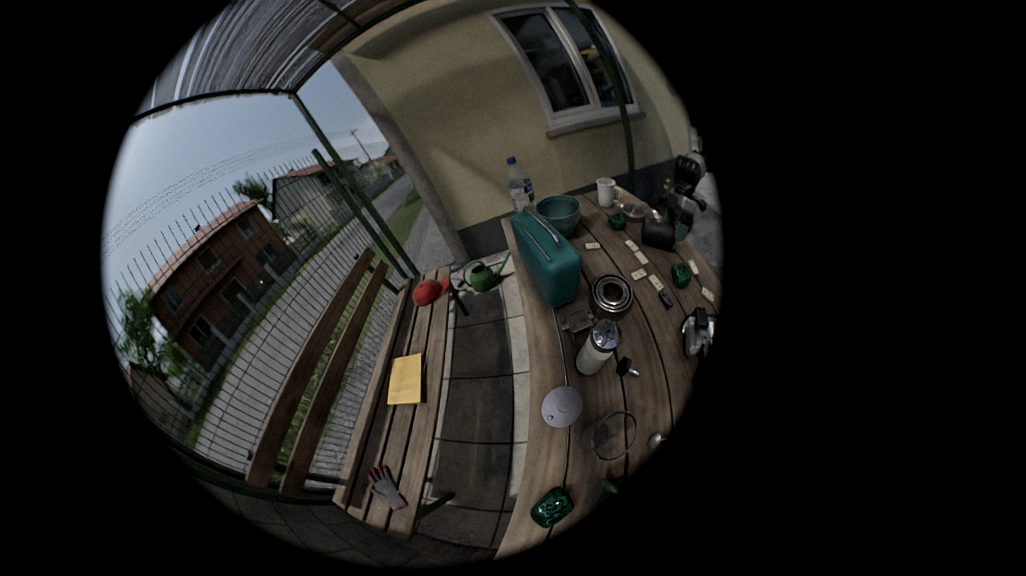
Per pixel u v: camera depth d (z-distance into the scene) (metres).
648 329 0.127
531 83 0.690
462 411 0.763
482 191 1.341
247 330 5.566
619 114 0.474
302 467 0.285
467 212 1.490
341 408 1.107
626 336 0.164
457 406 0.803
